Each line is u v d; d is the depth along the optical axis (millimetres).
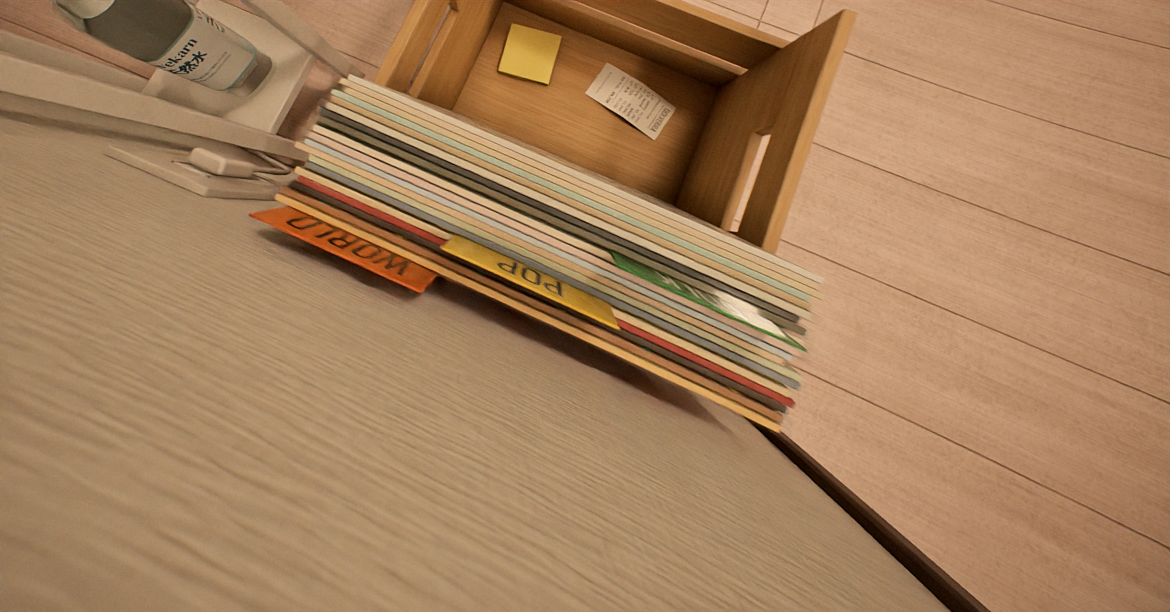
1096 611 495
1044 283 547
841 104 585
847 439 516
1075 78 590
